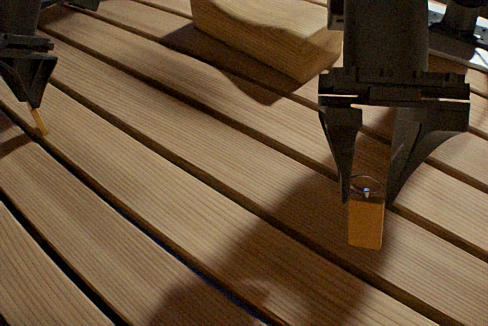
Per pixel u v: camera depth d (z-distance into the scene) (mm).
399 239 421
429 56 647
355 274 418
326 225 438
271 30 573
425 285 383
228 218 450
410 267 398
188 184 485
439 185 466
